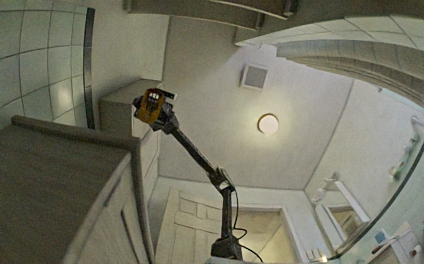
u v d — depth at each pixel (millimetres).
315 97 1879
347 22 226
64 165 183
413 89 262
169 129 737
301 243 1646
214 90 1825
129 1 635
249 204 2139
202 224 1612
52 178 157
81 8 375
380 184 1239
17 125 219
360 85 1661
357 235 1334
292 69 1731
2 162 131
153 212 1779
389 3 111
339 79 1773
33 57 260
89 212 141
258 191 2422
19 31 176
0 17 94
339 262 1390
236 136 2084
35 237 87
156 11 697
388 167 1181
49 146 204
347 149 1813
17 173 135
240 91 1837
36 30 234
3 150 149
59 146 212
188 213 1668
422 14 62
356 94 1730
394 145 1144
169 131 722
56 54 347
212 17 726
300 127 2056
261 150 2188
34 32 230
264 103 1905
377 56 312
